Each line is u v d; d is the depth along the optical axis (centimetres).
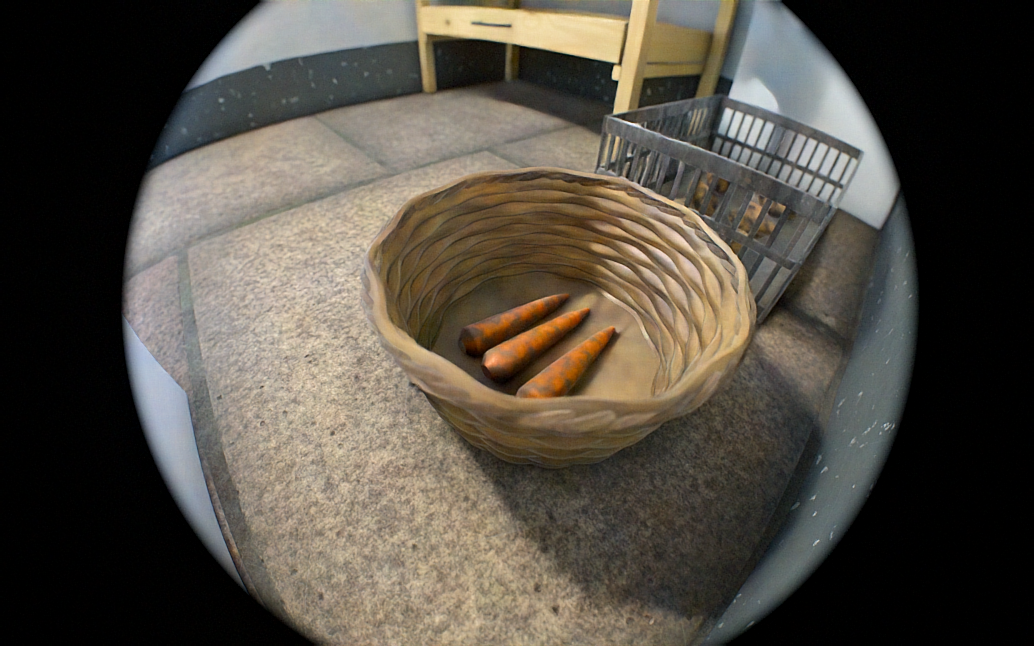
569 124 97.0
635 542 24.6
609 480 28.1
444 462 28.6
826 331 42.0
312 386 33.1
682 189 67.6
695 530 25.2
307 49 89.4
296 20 82.5
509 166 73.1
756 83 71.2
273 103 91.6
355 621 19.9
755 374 36.4
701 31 74.9
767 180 33.9
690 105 58.3
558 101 115.8
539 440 21.6
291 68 89.5
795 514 24.1
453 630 20.1
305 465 27.5
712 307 27.9
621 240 39.2
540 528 25.3
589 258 42.7
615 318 40.4
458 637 19.8
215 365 33.9
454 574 22.7
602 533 25.1
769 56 66.1
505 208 39.2
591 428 17.1
